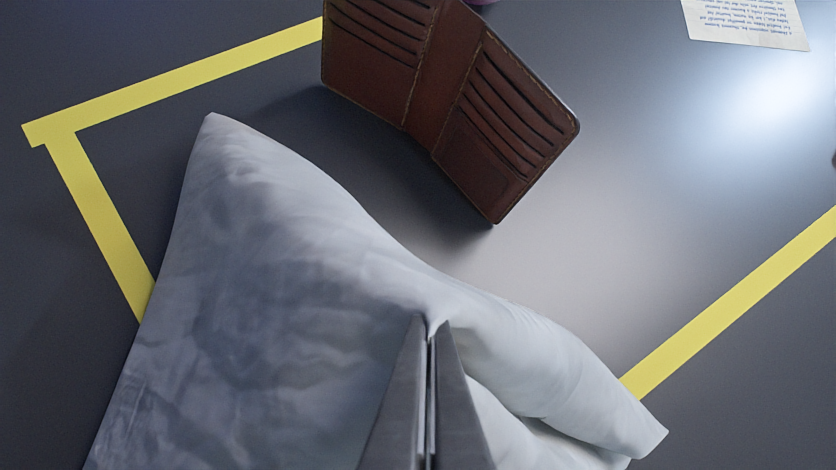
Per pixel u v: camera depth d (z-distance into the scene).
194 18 0.480
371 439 0.127
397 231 0.446
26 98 0.430
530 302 0.445
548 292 0.451
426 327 0.168
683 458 0.424
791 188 0.531
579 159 0.500
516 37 0.535
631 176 0.504
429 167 0.471
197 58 0.467
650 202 0.498
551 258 0.462
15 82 0.432
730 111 0.551
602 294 0.459
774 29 0.601
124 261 0.401
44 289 0.385
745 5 0.606
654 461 0.419
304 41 0.492
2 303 0.378
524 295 0.446
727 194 0.516
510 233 0.463
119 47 0.458
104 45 0.456
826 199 0.534
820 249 0.513
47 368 0.369
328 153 0.459
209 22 0.481
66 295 0.386
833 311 0.492
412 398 0.138
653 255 0.480
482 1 0.513
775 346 0.470
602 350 0.442
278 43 0.486
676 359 0.450
